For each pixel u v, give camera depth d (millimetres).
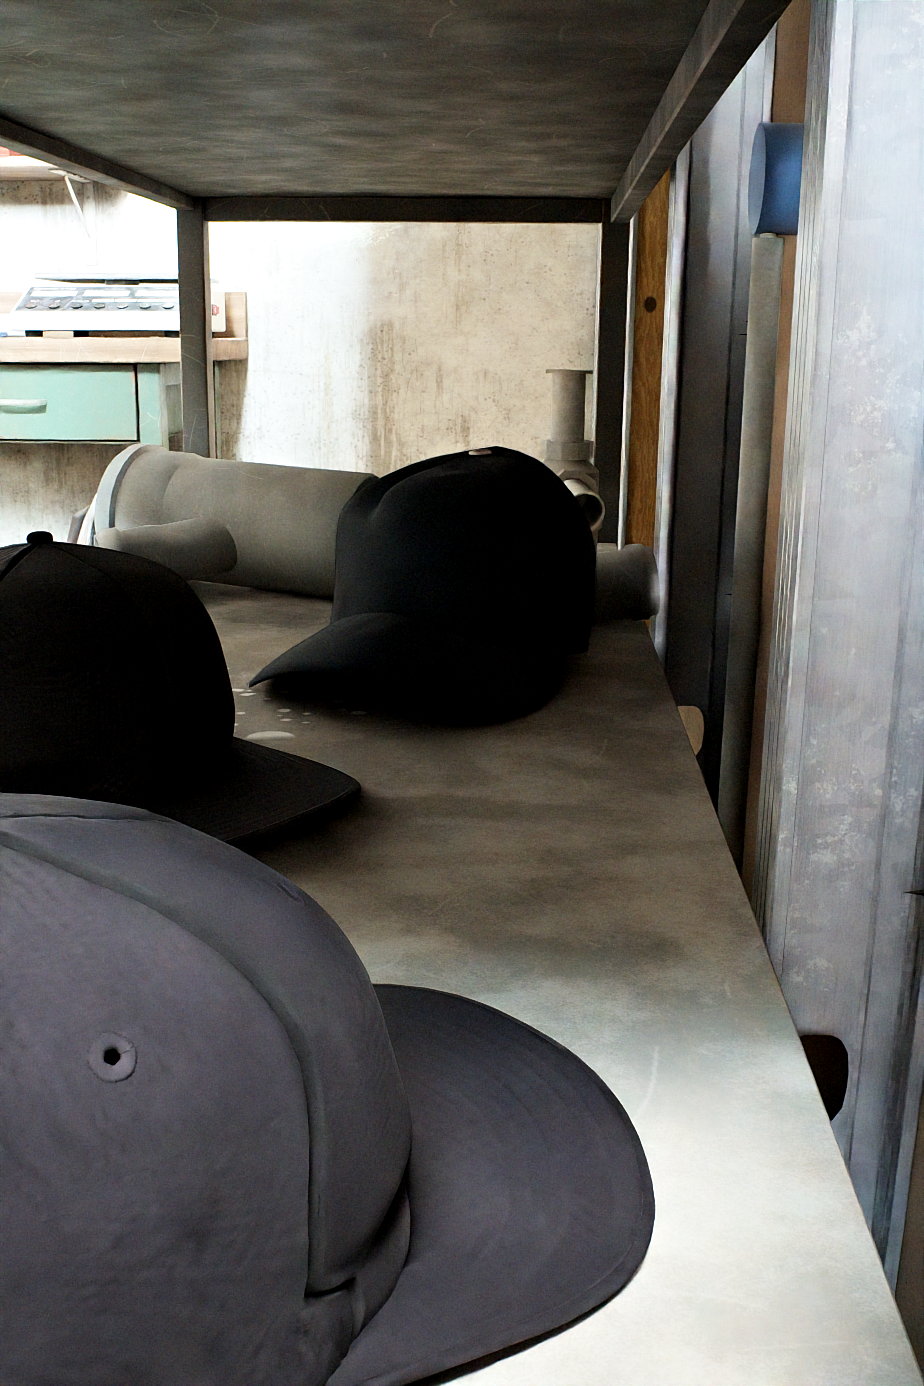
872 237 542
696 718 1444
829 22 486
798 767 552
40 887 251
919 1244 582
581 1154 341
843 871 613
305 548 1091
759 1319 301
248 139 1007
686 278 1118
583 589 870
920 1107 590
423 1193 325
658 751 728
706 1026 434
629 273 1587
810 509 525
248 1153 236
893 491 568
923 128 530
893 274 545
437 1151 341
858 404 560
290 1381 248
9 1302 208
